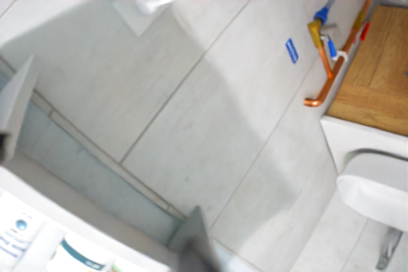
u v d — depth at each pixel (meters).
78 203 0.367
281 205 0.940
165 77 0.550
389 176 0.770
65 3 0.396
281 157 0.869
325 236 1.145
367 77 0.963
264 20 0.689
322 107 0.973
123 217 0.565
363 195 1.035
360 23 0.946
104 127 0.494
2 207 0.316
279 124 0.823
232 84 0.667
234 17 0.627
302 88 0.862
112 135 0.507
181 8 0.534
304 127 0.919
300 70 0.835
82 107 0.459
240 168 0.754
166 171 0.602
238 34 0.644
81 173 0.489
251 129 0.746
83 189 0.497
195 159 0.647
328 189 1.176
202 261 0.078
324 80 0.944
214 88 0.635
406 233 0.972
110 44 0.464
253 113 0.737
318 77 0.913
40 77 0.402
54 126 0.440
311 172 1.029
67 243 0.367
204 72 0.607
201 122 0.633
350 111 0.927
